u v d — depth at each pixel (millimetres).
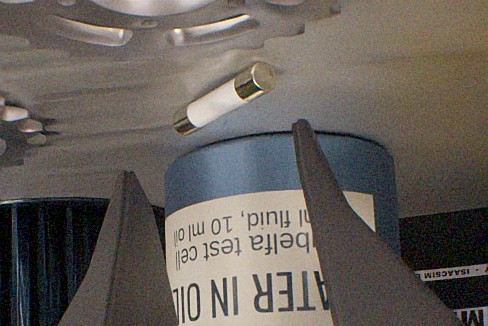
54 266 290
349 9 168
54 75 193
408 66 195
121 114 218
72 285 294
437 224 330
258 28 165
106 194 290
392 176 251
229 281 232
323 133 238
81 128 227
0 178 267
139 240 175
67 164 256
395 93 211
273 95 210
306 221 230
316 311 227
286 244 229
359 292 139
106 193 289
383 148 253
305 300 227
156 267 182
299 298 227
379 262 141
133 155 251
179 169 248
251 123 228
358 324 135
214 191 238
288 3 156
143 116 220
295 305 227
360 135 241
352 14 170
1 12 154
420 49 187
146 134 234
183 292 243
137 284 169
